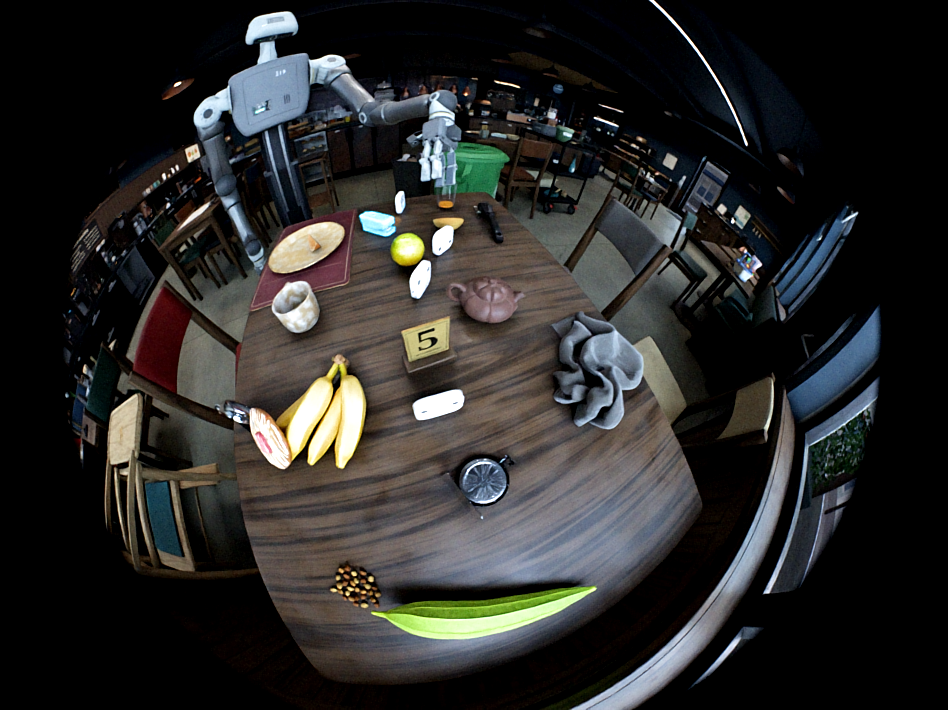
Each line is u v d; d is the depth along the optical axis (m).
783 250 1.715
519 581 0.197
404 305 0.426
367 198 2.239
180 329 0.346
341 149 2.278
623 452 0.309
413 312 0.419
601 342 0.381
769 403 0.273
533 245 0.589
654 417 0.346
